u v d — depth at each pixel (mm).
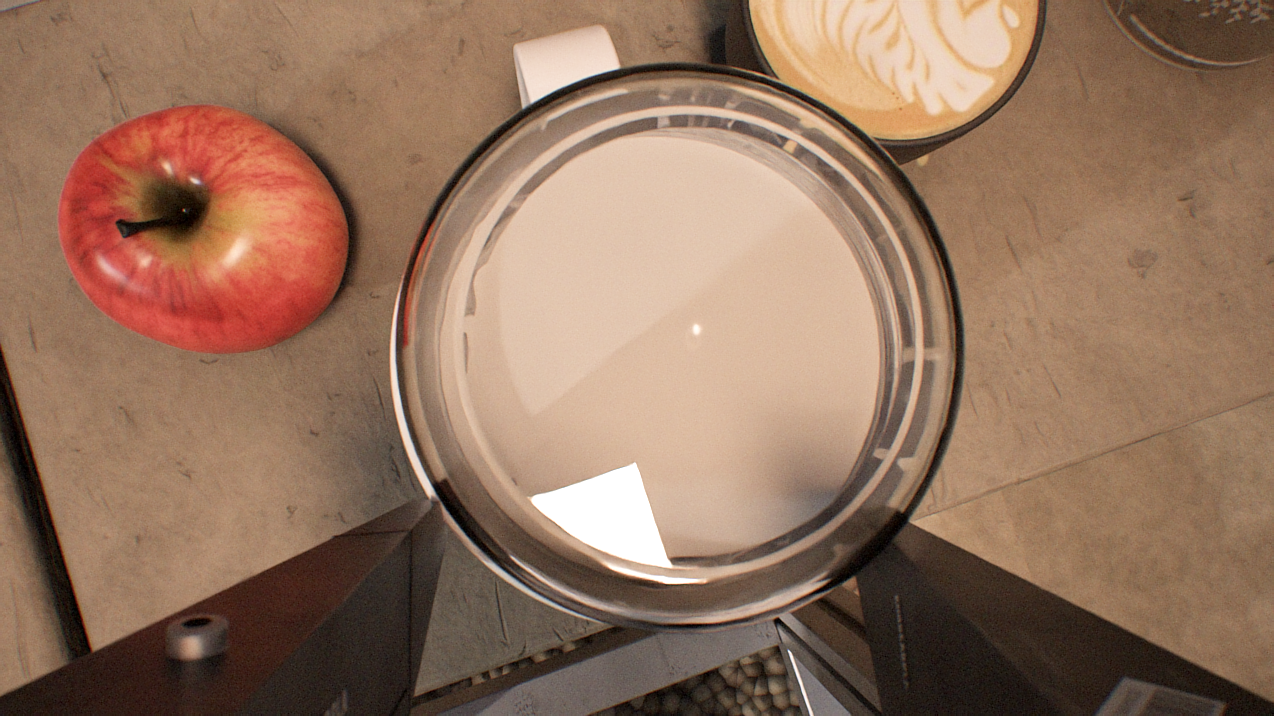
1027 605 115
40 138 292
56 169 291
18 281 288
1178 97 316
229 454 289
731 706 745
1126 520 874
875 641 152
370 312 294
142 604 284
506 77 302
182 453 288
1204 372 310
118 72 294
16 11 295
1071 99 313
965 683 111
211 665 93
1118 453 878
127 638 99
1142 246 311
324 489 290
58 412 286
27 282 288
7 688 278
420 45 301
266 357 291
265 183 236
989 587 122
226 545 287
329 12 300
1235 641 873
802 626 522
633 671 606
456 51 302
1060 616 111
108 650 96
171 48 296
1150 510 876
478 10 303
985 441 303
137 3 296
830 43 248
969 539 754
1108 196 312
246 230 232
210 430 289
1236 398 310
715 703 744
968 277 307
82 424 287
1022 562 756
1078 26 315
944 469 302
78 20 295
